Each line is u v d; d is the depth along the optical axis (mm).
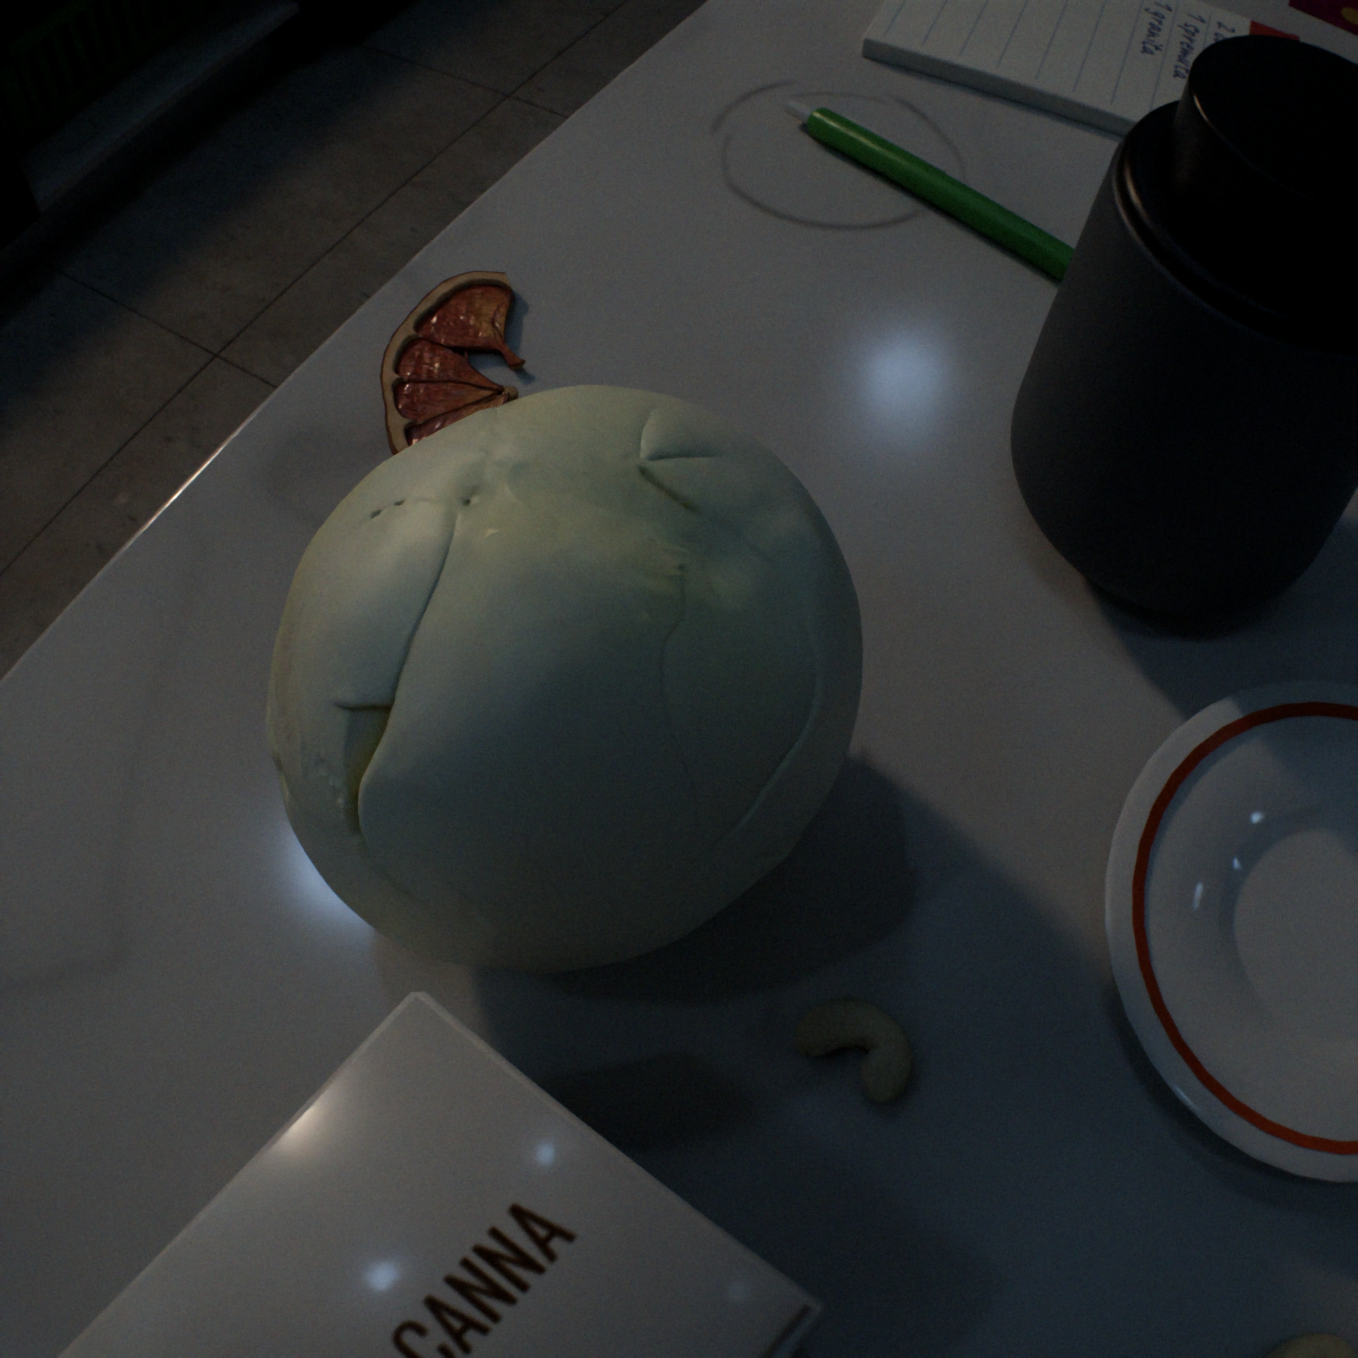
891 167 399
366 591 214
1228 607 296
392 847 214
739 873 240
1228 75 232
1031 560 330
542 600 207
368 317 376
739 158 412
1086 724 305
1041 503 307
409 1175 188
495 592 208
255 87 1921
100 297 1681
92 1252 241
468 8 2019
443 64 1933
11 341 1645
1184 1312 232
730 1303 177
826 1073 264
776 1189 251
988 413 355
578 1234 183
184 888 285
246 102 1901
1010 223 382
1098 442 278
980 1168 252
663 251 389
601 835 210
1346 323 228
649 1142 257
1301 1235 239
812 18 456
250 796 298
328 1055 266
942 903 283
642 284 381
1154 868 272
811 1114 259
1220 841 279
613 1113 260
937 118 424
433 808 208
